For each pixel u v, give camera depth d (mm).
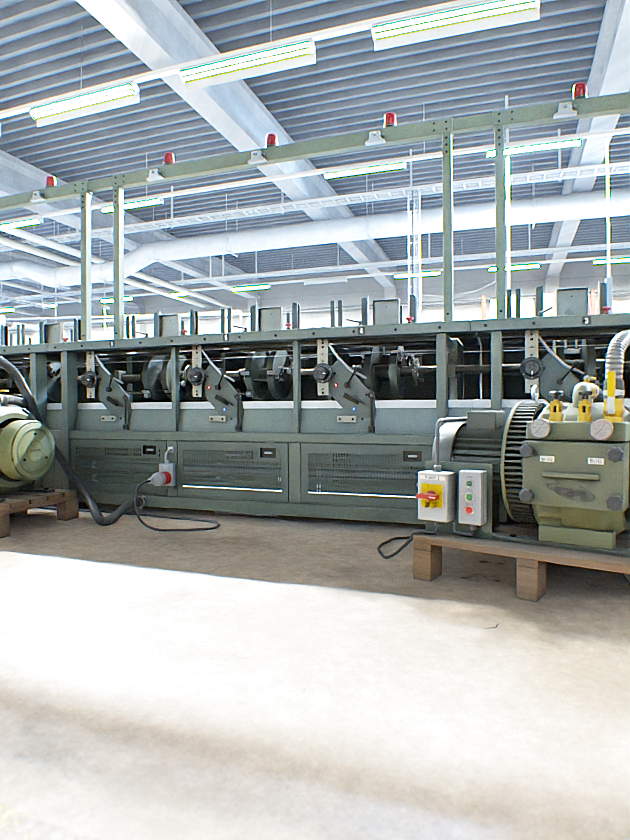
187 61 6347
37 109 6488
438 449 1749
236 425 2708
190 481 2773
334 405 2587
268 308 3154
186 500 2777
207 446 2736
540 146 7496
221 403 2766
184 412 2843
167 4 5796
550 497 1471
